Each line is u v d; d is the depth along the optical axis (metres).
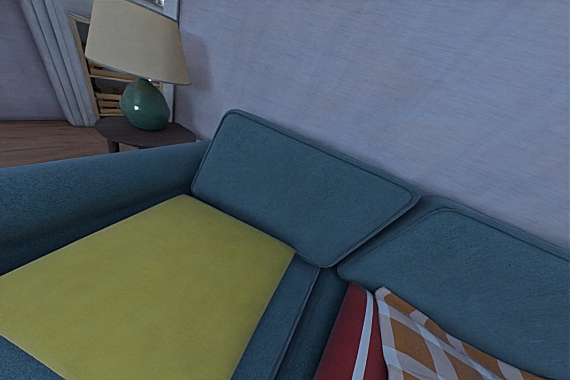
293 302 0.447
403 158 0.590
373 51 0.490
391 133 0.568
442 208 0.369
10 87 1.168
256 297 0.338
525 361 0.395
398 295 0.441
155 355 0.234
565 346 0.355
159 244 0.342
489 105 0.450
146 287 0.283
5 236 0.298
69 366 0.219
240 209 0.527
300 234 0.488
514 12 0.370
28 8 0.967
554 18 0.355
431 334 0.389
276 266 0.410
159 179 0.488
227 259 0.364
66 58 1.158
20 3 0.993
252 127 0.444
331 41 0.516
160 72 0.545
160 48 0.516
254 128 0.442
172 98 0.861
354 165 0.400
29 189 0.313
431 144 0.540
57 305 0.246
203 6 0.611
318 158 0.406
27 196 0.308
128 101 0.629
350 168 0.395
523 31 0.377
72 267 0.282
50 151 1.141
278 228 0.508
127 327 0.245
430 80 0.472
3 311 0.236
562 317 0.336
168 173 0.506
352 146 0.638
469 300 0.397
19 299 0.245
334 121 0.621
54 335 0.228
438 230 0.370
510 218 0.550
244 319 0.304
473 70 0.432
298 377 0.339
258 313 0.328
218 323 0.281
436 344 0.364
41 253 0.378
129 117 0.669
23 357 0.261
